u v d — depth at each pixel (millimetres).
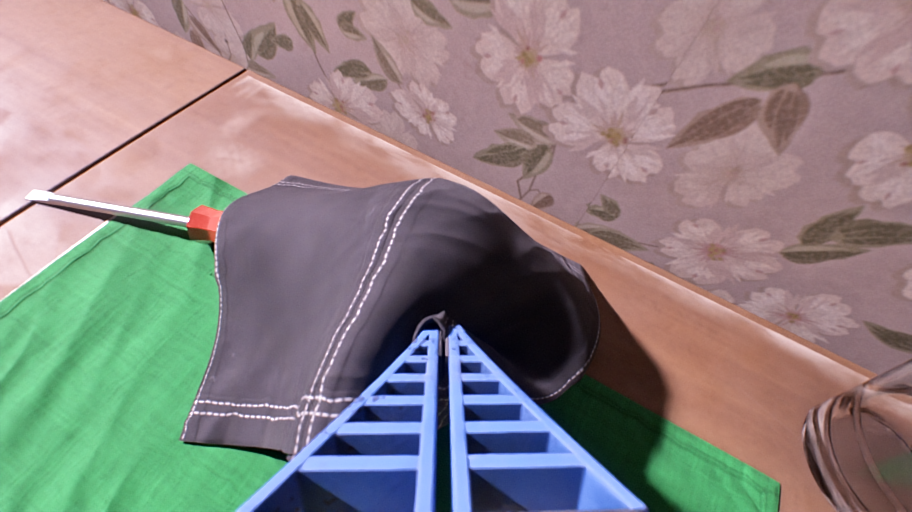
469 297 144
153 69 285
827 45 164
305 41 301
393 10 248
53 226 208
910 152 177
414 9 241
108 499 149
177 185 231
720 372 217
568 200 294
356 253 151
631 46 200
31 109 249
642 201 264
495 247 152
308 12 279
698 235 263
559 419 190
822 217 216
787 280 255
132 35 302
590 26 202
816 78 174
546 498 76
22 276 191
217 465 160
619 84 217
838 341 271
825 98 178
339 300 149
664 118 218
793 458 196
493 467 73
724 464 189
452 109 283
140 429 163
